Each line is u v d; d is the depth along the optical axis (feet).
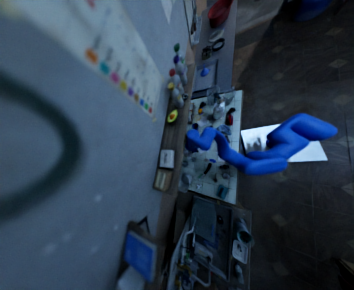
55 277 0.666
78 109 0.698
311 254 3.064
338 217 2.970
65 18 0.598
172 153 1.570
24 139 0.508
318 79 3.806
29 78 0.505
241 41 5.680
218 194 2.309
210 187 2.478
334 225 2.974
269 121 4.276
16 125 0.484
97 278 0.944
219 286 2.143
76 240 0.758
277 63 4.591
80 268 0.801
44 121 0.563
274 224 3.574
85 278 0.844
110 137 0.935
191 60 3.334
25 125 0.507
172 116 1.658
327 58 3.806
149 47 1.327
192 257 2.265
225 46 3.090
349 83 3.410
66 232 0.698
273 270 3.364
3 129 0.455
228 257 2.144
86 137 0.757
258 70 4.923
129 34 1.019
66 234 0.699
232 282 2.057
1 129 0.451
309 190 3.347
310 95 3.821
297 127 1.437
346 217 2.905
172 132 1.780
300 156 1.966
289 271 3.199
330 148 3.316
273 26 5.017
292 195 3.509
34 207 0.558
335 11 3.978
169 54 1.863
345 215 2.920
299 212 3.352
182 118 1.736
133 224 1.228
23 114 0.499
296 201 3.435
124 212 1.184
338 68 3.614
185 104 1.769
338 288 2.739
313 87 3.827
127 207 1.222
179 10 2.095
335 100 3.489
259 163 1.237
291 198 3.505
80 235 0.780
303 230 3.233
